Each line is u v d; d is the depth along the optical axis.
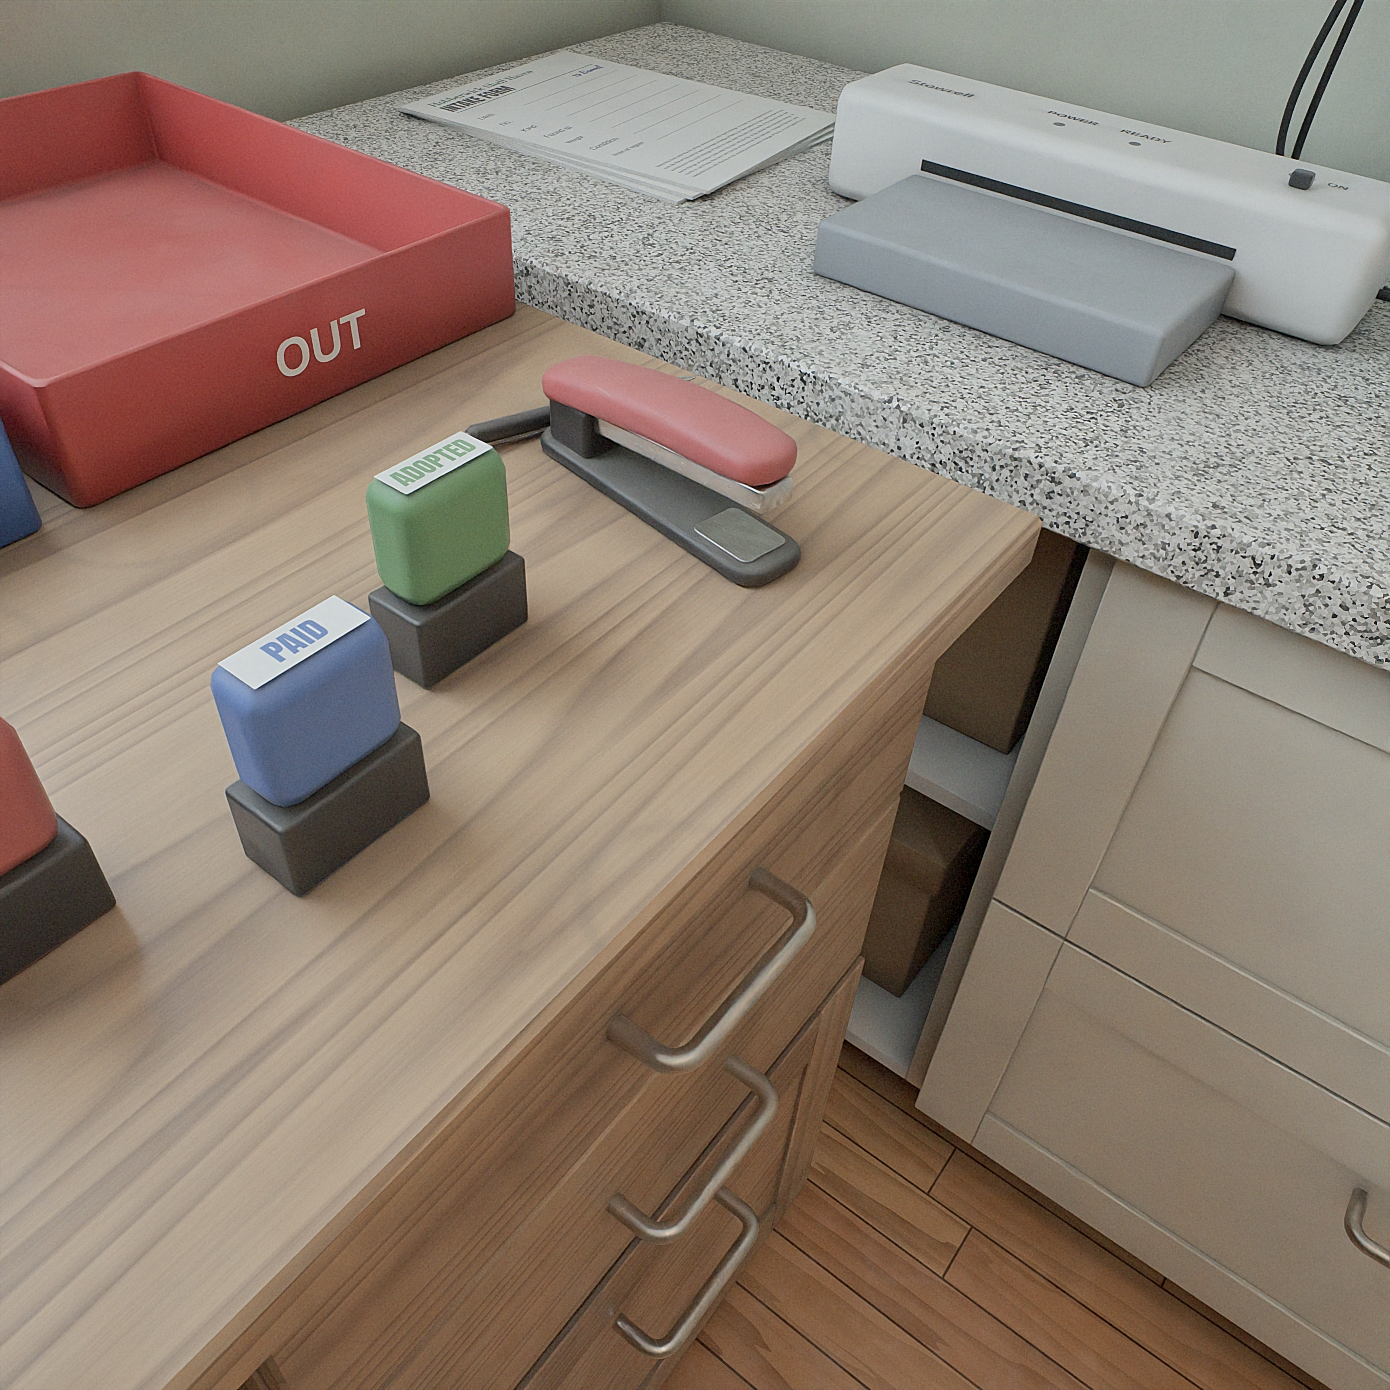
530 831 0.381
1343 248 0.644
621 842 0.380
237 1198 0.289
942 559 0.506
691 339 0.671
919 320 0.682
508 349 0.628
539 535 0.503
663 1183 0.624
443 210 0.649
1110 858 0.723
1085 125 0.731
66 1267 0.275
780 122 0.919
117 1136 0.299
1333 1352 0.833
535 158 0.850
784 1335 0.965
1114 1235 0.923
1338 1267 0.790
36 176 0.737
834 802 0.560
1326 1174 0.751
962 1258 1.019
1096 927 0.756
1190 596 0.592
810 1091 0.825
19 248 0.680
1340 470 0.581
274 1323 0.281
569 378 0.516
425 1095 0.312
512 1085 0.333
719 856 0.386
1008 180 0.737
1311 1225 0.784
